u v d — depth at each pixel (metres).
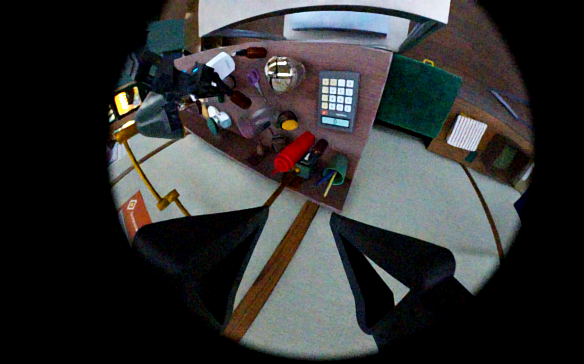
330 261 0.304
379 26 0.631
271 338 0.125
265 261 0.280
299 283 0.249
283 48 0.364
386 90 0.685
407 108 0.673
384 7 0.208
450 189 0.552
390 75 0.638
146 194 0.304
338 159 0.454
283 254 0.300
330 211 0.435
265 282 0.233
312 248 0.329
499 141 0.492
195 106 0.764
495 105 0.635
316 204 0.445
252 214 0.062
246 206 0.402
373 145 0.812
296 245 0.326
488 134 0.577
